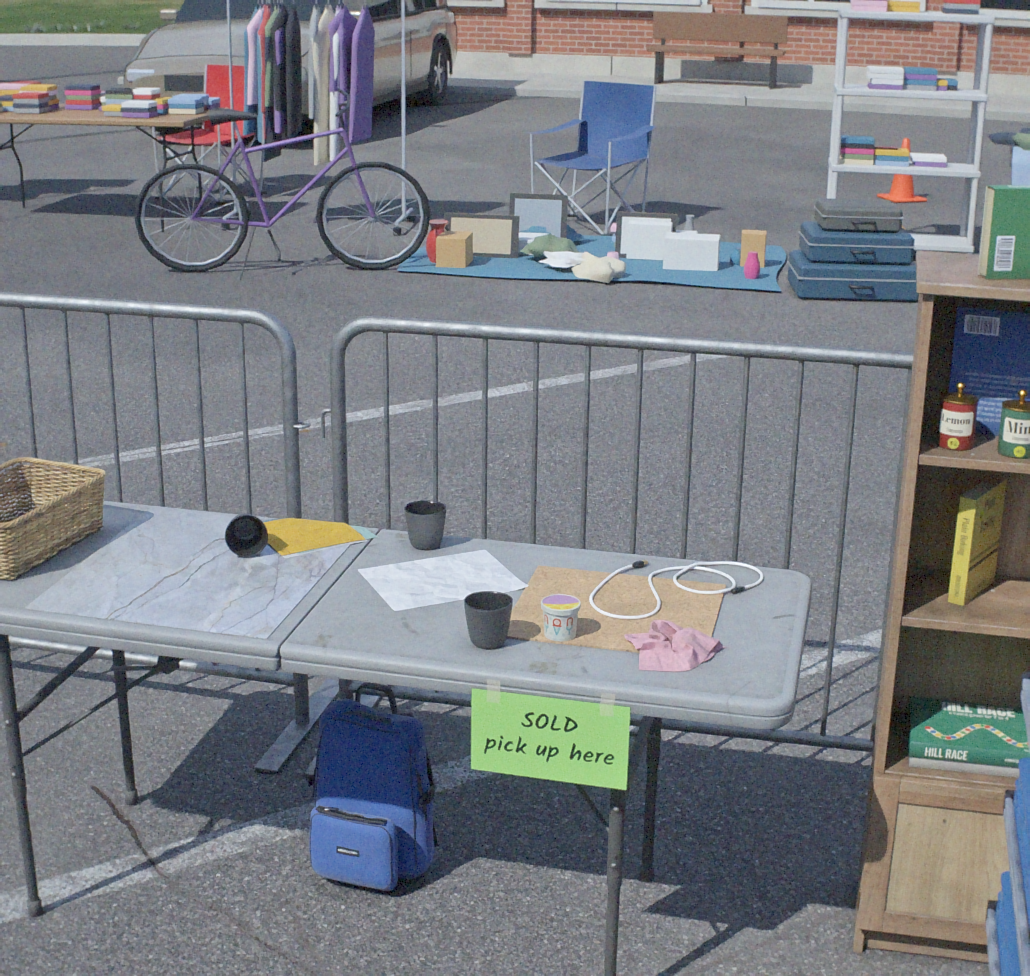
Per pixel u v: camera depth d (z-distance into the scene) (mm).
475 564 3215
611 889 2918
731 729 3813
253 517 3217
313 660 2837
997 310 2872
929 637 3217
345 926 3282
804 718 4159
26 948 3181
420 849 3392
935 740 3054
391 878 3340
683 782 3848
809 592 3107
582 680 2737
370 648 2847
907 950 3195
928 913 3119
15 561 3099
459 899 3379
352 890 3405
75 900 3346
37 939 3211
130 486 5778
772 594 3088
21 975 3097
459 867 3495
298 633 2902
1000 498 3027
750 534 5392
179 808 3707
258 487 5781
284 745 3974
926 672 3243
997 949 2132
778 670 2778
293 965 3154
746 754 3979
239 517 3210
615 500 5689
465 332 3624
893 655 2971
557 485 5831
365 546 3309
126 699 3628
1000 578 3120
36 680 4313
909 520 2877
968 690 3234
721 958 3185
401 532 3377
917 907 3121
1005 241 2727
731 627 2944
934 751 3047
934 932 3124
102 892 3377
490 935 3259
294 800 3751
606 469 6003
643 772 3893
